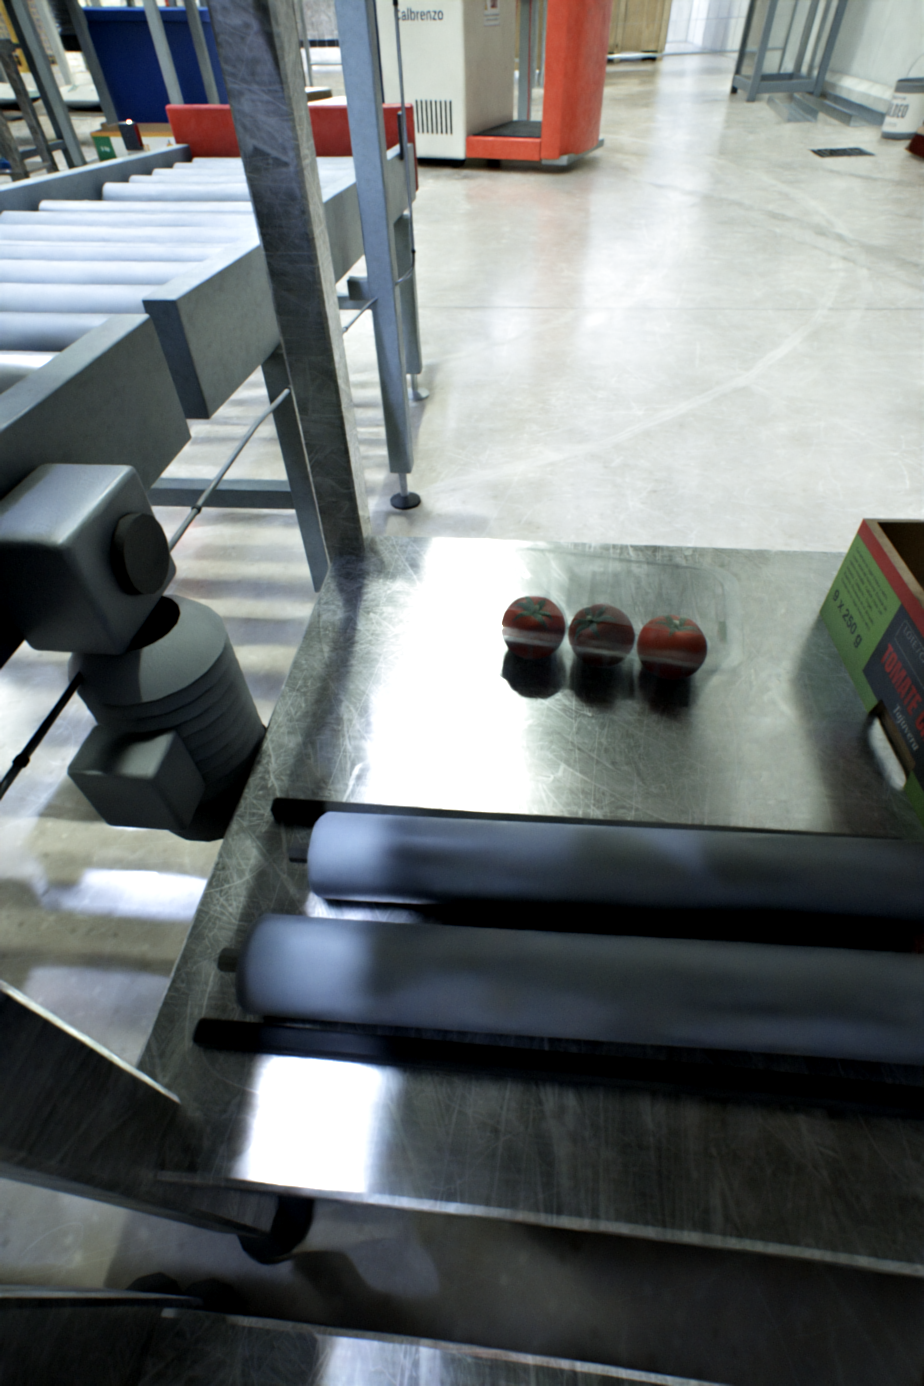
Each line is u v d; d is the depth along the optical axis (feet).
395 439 3.805
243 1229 1.380
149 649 1.278
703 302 6.785
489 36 11.811
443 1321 1.587
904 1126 1.026
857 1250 0.929
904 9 15.214
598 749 1.550
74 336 1.842
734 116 16.627
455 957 1.059
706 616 1.871
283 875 1.342
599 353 5.860
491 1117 1.042
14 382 1.611
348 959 1.061
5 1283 1.660
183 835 1.626
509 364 5.722
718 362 5.665
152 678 1.273
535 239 8.728
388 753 1.555
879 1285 1.623
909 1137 1.016
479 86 11.974
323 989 1.049
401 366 3.508
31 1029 0.720
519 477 4.358
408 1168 0.999
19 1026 0.702
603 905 1.181
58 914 2.315
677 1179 0.984
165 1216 1.221
